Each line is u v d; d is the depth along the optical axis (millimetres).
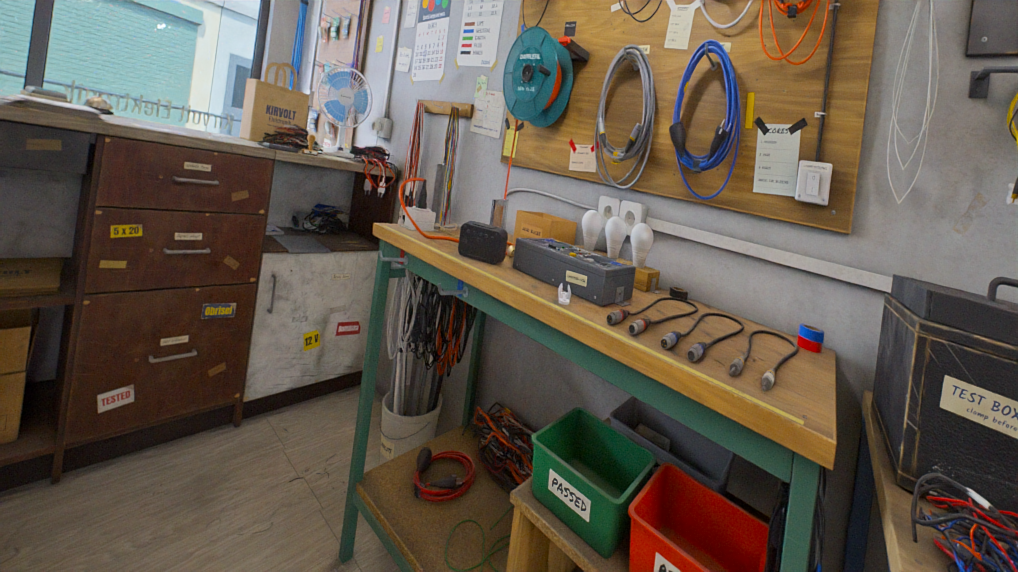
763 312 1026
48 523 1136
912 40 892
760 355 771
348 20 2548
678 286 1164
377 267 1215
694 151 1150
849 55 945
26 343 1221
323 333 1855
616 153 1234
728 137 1064
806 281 975
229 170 1509
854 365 907
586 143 1380
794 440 525
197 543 1169
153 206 1352
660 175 1206
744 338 861
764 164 1035
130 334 1338
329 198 2257
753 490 1007
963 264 815
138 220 1326
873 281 885
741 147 1074
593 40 1397
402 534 1080
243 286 1583
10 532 1094
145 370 1377
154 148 1340
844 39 953
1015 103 770
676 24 1213
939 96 857
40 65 2179
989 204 799
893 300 706
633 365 669
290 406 1817
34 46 2157
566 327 757
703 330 853
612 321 749
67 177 1487
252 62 2955
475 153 1754
